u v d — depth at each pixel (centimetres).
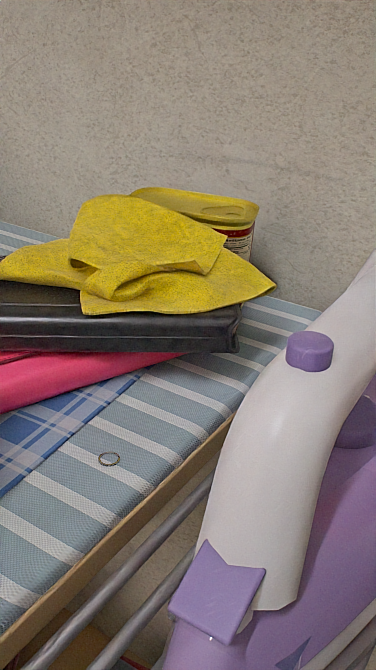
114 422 37.8
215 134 53.9
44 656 26.8
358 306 25.9
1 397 36.8
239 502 21.1
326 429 21.2
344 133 47.8
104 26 55.9
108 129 60.1
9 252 62.1
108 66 57.3
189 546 77.8
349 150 48.1
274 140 51.2
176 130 55.9
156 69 54.7
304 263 53.9
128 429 37.3
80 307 39.1
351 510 25.6
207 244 45.1
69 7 57.2
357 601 25.6
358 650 26.5
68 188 65.9
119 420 38.0
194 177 56.8
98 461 34.6
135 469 34.1
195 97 53.6
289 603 23.1
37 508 31.3
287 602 22.2
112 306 38.3
